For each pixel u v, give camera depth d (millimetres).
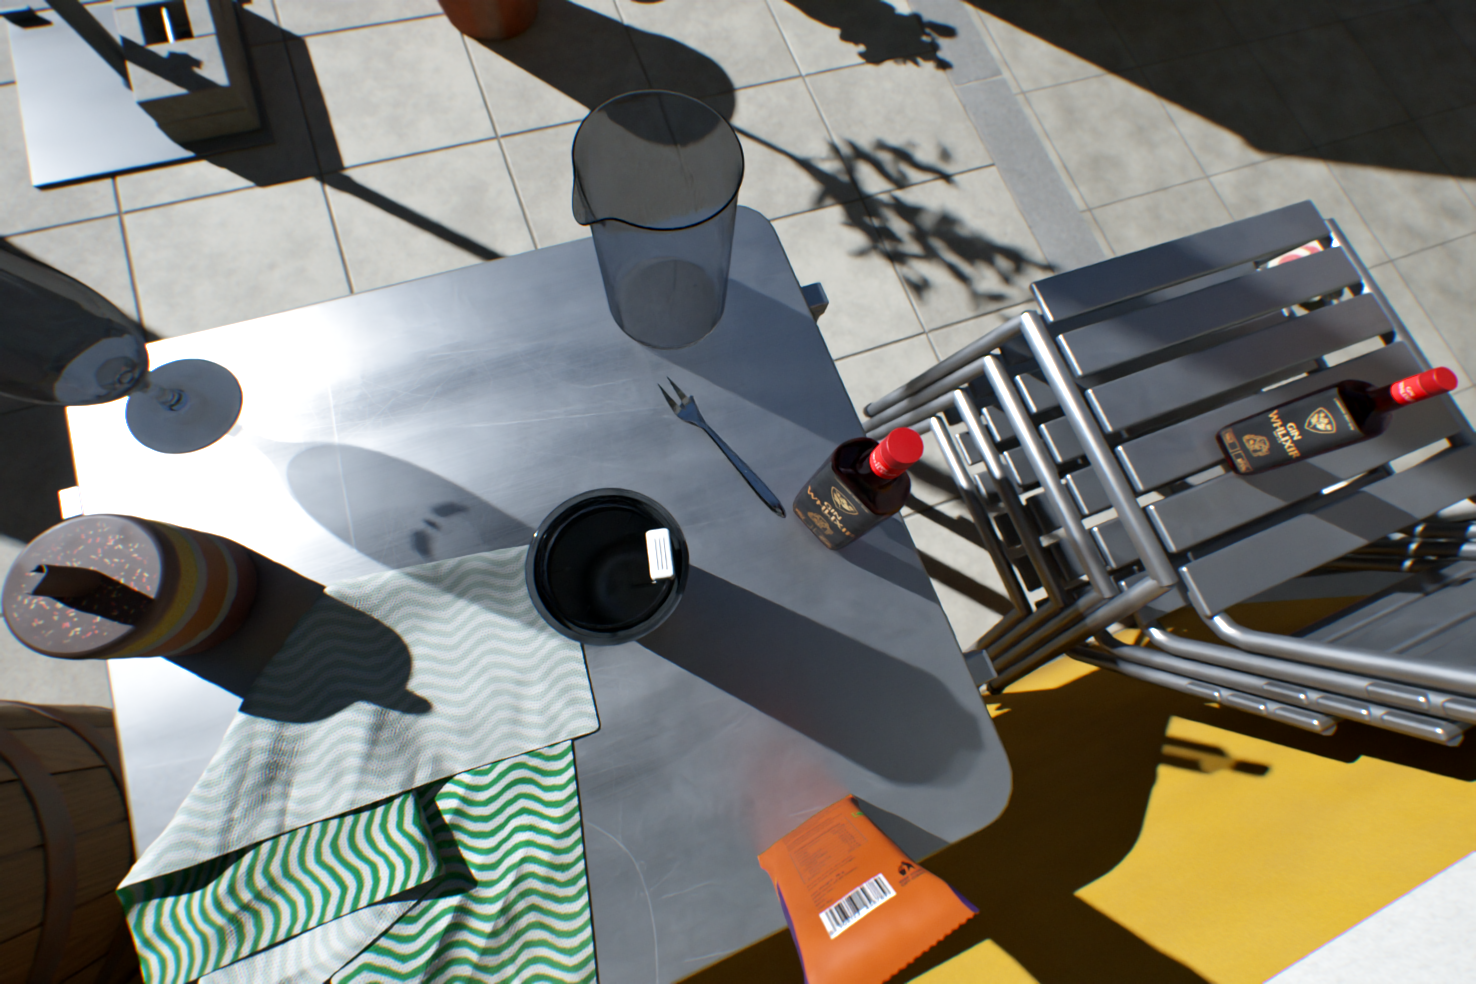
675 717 427
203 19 1284
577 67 1510
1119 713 864
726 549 461
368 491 441
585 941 386
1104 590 662
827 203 1496
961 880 599
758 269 525
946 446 879
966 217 1535
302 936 364
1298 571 589
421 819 384
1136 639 1202
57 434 1156
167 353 449
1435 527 691
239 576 400
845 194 1509
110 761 867
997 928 508
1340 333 669
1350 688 471
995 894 555
